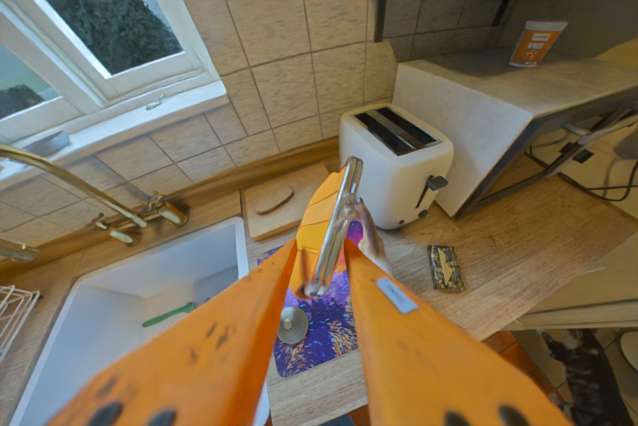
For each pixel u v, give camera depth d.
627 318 0.393
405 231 0.405
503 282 0.313
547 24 0.236
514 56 0.292
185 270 0.578
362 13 0.339
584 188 0.393
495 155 0.252
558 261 0.317
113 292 0.513
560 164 0.366
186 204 0.531
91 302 0.446
